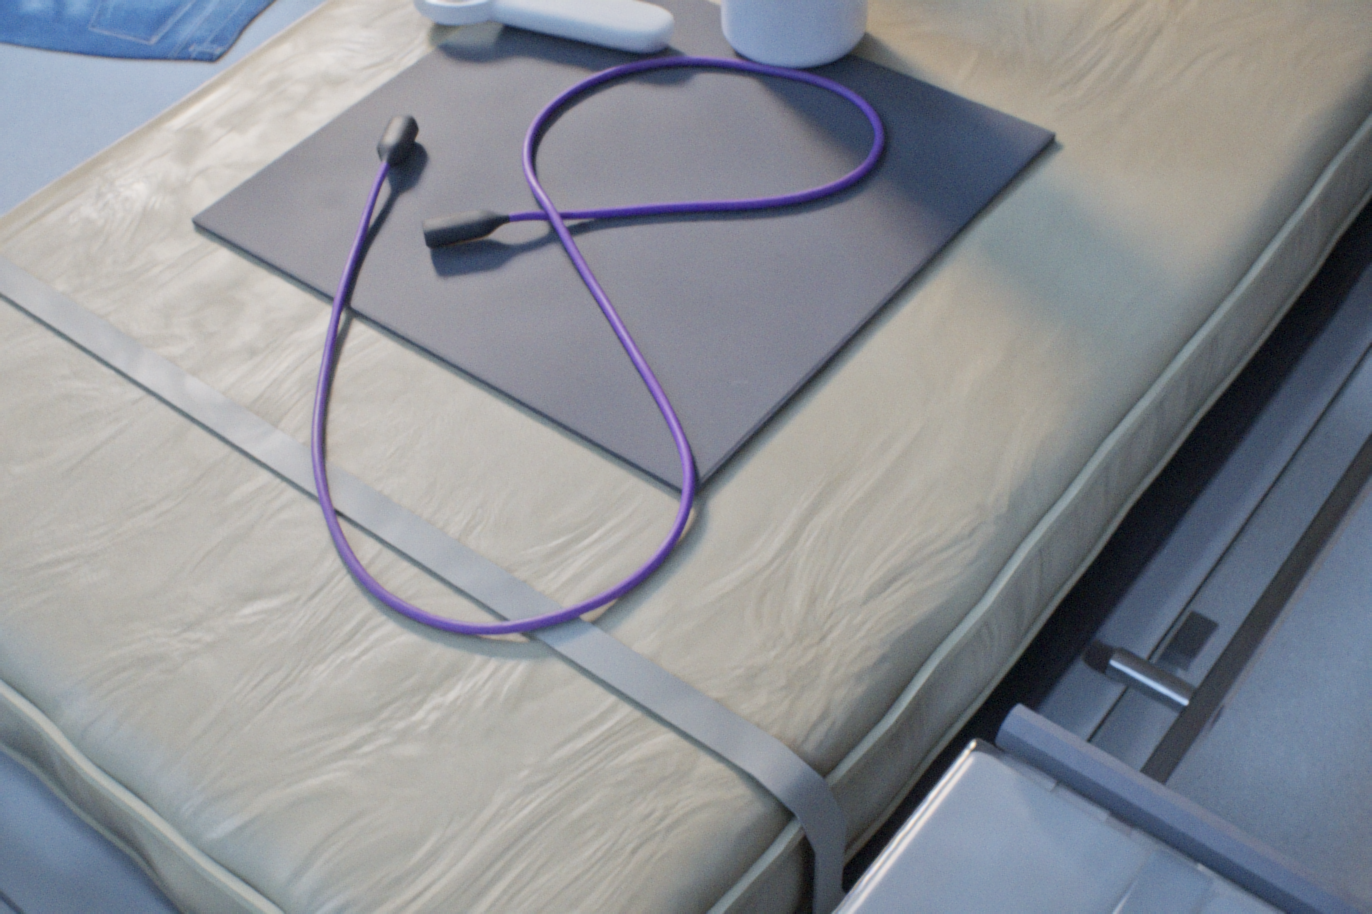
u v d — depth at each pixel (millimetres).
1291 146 652
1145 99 677
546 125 688
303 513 561
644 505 551
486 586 532
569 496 556
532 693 505
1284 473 711
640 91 699
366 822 480
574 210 642
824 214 637
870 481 550
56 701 522
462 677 511
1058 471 552
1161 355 586
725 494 552
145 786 501
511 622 517
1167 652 771
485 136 687
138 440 590
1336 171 654
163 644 529
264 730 504
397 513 555
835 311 600
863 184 647
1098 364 578
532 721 499
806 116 679
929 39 715
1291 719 1469
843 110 680
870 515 540
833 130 671
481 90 709
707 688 501
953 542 531
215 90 734
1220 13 714
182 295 641
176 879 500
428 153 682
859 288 608
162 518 565
